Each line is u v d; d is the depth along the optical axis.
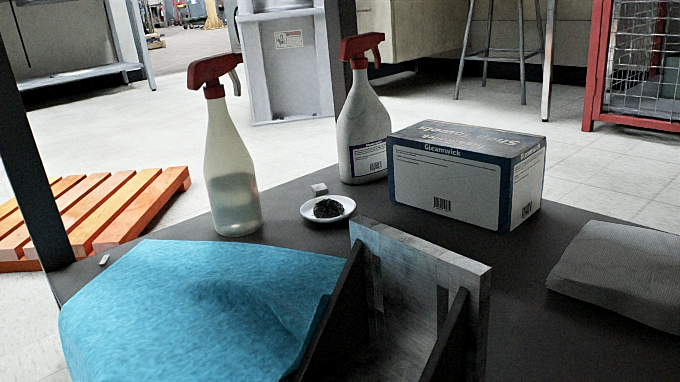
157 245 0.779
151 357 0.527
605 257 0.575
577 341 0.492
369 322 0.501
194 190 1.516
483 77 2.533
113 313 0.611
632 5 2.079
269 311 0.576
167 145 2.045
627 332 0.496
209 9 11.334
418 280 0.418
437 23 2.502
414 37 2.414
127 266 0.723
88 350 0.544
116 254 0.769
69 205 1.323
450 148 0.729
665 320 0.486
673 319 0.480
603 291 0.529
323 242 0.745
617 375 0.444
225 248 0.749
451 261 0.382
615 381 0.438
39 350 0.840
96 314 0.611
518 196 0.704
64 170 1.855
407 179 0.815
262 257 0.712
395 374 0.456
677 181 1.248
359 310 0.486
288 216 0.844
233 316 0.585
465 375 0.407
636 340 0.483
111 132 2.380
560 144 1.601
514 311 0.548
